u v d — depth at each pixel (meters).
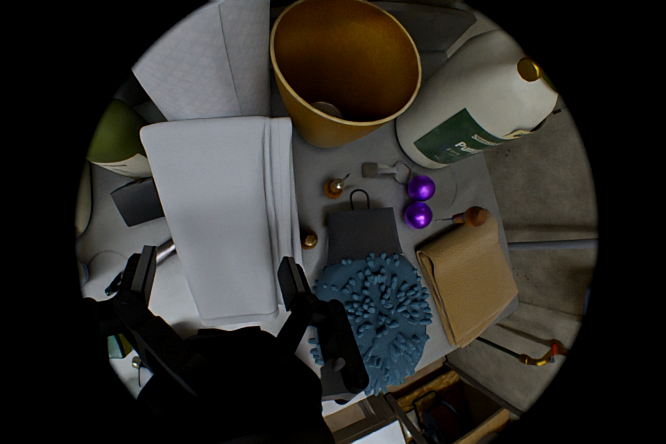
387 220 0.326
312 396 0.101
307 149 0.344
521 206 0.689
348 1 0.202
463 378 1.309
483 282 0.393
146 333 0.085
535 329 0.746
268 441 0.060
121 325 0.094
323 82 0.312
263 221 0.226
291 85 0.278
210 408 0.079
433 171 0.395
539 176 0.601
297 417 0.090
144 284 0.107
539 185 0.610
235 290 0.258
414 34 0.337
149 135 0.172
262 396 0.092
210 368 0.085
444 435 1.000
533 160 0.603
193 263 0.227
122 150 0.188
